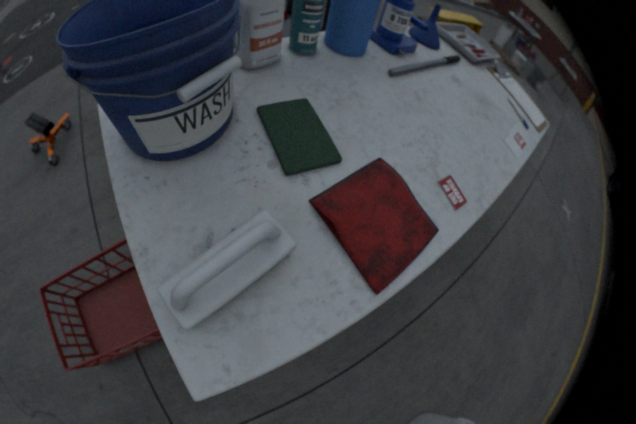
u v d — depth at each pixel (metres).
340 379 0.896
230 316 0.325
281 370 0.923
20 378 0.830
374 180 0.386
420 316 0.979
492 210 1.176
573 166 1.395
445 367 0.866
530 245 1.070
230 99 0.393
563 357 0.666
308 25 0.456
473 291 1.000
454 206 0.379
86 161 1.327
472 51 0.623
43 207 1.217
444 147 0.434
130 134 0.352
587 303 0.764
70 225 1.173
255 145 0.428
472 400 0.763
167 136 0.355
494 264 1.045
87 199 1.229
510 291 0.972
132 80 0.240
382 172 0.395
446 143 0.438
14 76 1.889
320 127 0.432
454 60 0.559
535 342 0.808
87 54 0.207
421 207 0.378
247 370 0.297
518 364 0.781
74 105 1.536
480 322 0.931
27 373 0.850
